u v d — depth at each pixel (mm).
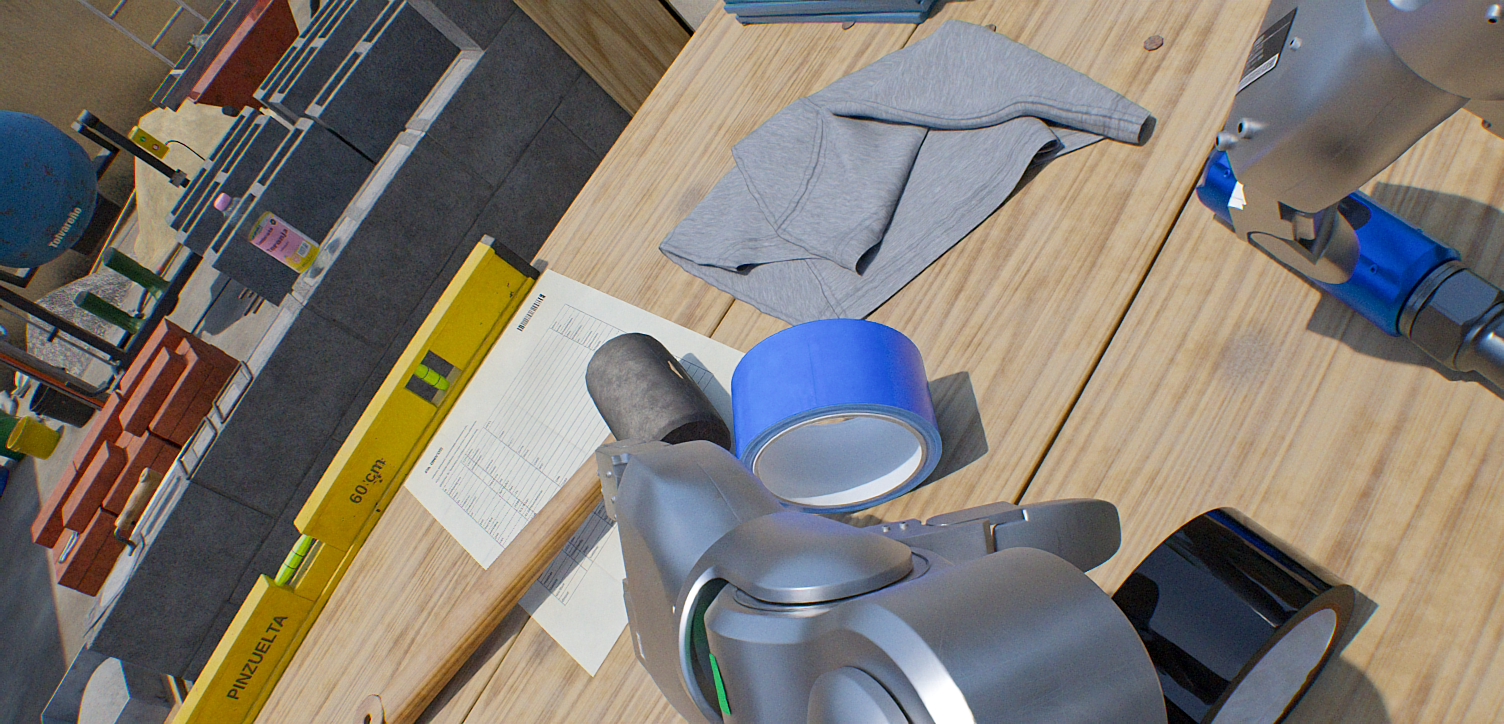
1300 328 399
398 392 721
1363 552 344
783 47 730
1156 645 287
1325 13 221
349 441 720
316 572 721
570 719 531
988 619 150
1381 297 350
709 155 715
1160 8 531
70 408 4334
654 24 2009
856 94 635
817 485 483
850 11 685
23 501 4530
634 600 299
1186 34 511
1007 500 444
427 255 1872
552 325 726
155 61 5974
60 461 4414
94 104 5808
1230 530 302
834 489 483
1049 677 144
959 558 264
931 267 538
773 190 631
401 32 2023
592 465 565
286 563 708
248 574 1814
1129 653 150
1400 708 313
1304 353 393
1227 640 274
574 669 547
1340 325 389
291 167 1972
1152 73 512
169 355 2317
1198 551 296
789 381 422
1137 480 411
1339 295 373
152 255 5135
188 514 1701
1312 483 367
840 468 490
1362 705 320
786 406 416
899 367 431
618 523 302
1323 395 380
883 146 595
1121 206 483
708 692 237
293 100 2267
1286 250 318
